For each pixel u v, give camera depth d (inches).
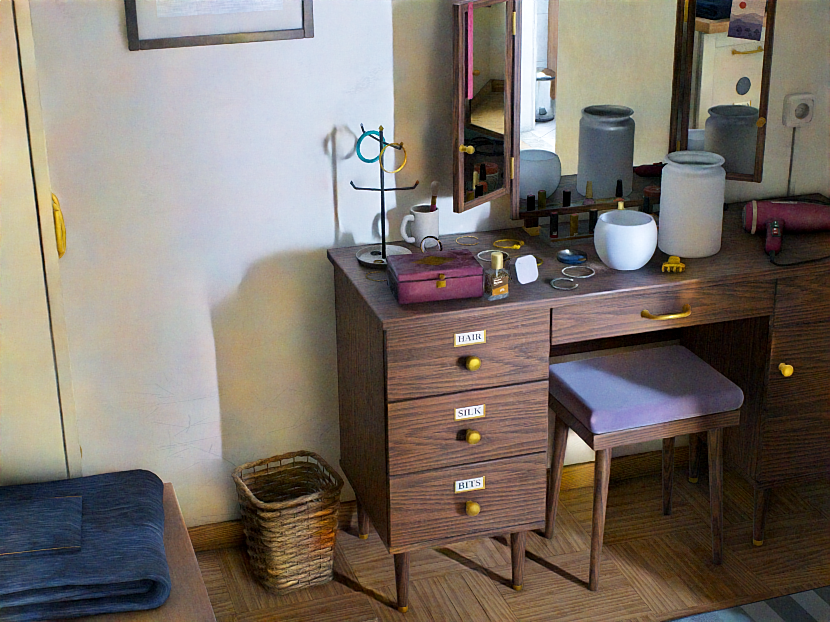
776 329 126.92
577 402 126.01
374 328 118.51
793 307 126.60
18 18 68.18
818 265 124.84
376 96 127.14
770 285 125.02
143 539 69.70
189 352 130.47
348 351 128.75
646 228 122.09
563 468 146.85
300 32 122.07
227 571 134.43
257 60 122.78
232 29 120.62
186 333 129.72
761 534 136.99
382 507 123.56
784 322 126.89
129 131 121.64
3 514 70.52
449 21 126.70
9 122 69.65
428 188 131.81
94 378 128.61
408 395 118.06
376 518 126.24
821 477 134.74
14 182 70.75
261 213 127.80
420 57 127.08
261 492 134.25
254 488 133.93
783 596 128.98
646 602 128.77
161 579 67.06
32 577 66.32
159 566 67.88
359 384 126.19
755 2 127.71
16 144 70.13
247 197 126.87
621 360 133.50
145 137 122.24
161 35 119.03
